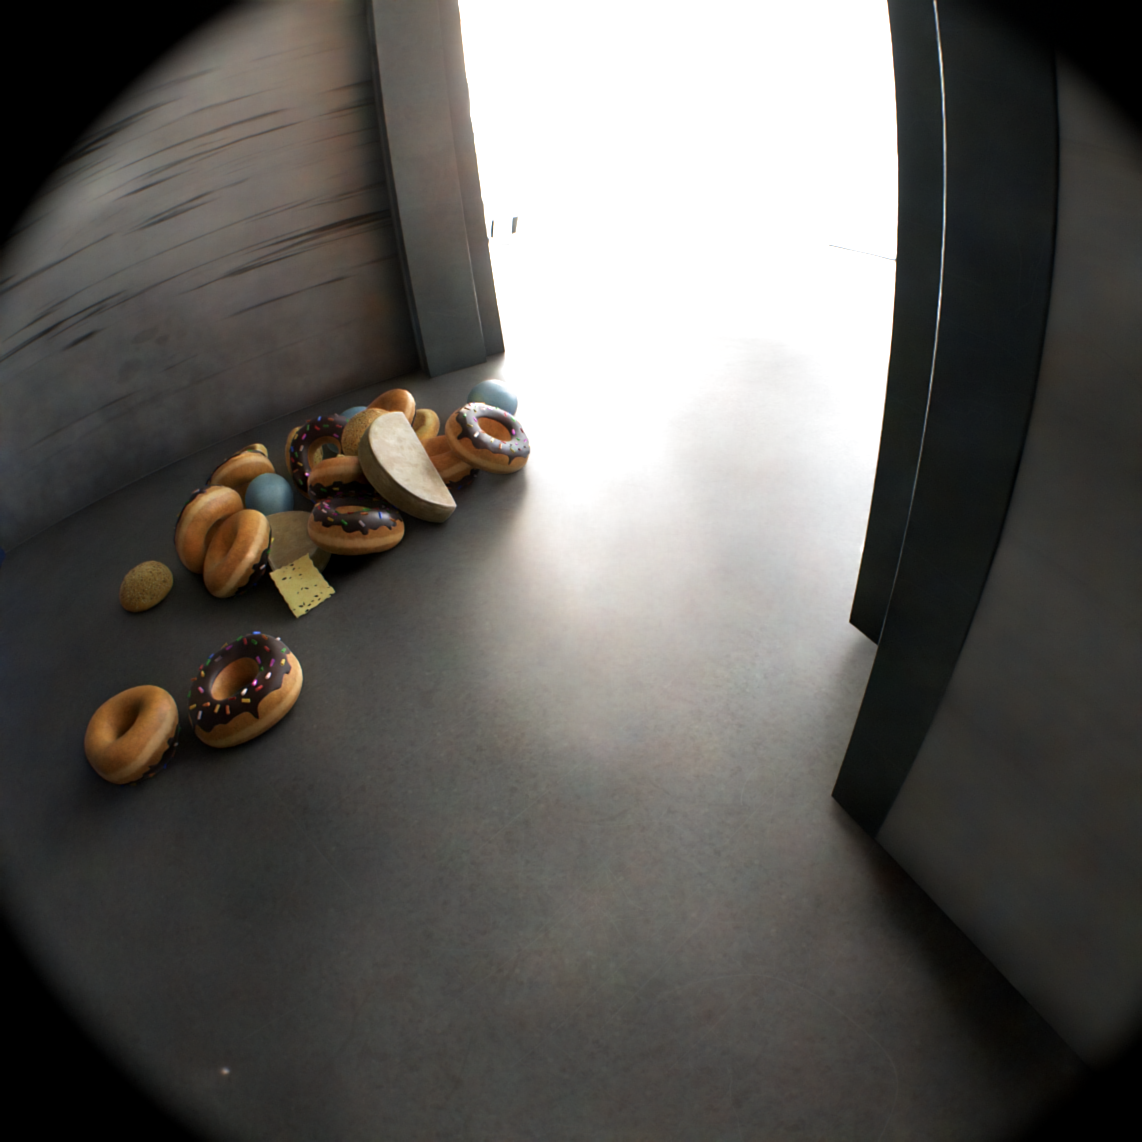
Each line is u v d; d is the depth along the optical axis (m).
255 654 0.423
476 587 0.526
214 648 0.489
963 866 0.249
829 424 0.724
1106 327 0.118
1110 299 0.113
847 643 0.439
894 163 1.250
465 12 2.051
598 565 0.536
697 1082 0.220
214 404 0.871
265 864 0.323
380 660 0.465
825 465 0.644
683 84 2.123
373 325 0.948
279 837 0.339
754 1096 0.210
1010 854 0.217
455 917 0.300
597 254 1.891
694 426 0.737
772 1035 0.235
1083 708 0.168
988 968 0.238
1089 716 0.166
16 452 0.678
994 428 0.169
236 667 0.429
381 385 0.990
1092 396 0.132
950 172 0.137
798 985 0.255
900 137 0.230
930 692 0.240
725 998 0.255
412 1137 0.196
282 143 0.684
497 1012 0.256
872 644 0.436
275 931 0.286
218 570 0.510
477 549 0.570
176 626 0.519
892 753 0.277
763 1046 0.231
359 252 0.863
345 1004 0.254
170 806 0.353
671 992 0.261
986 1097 0.179
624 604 0.494
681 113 2.214
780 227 2.410
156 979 0.246
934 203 0.237
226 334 0.820
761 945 0.276
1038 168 0.110
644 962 0.275
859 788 0.312
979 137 0.120
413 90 0.677
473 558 0.560
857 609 0.428
